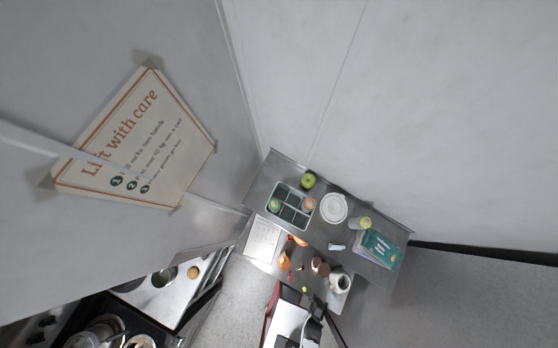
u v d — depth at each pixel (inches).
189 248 26.07
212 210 27.71
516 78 8.58
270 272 45.62
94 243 11.92
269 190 32.96
